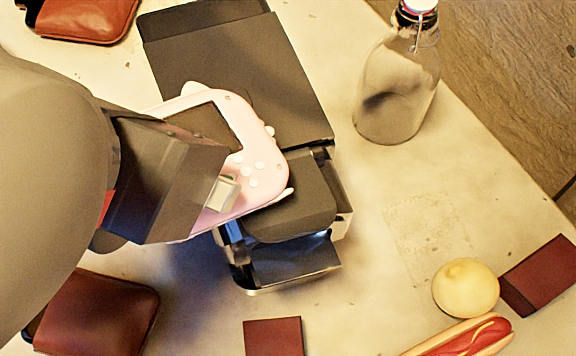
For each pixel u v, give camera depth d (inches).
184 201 16.85
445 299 27.42
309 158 22.09
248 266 29.62
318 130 22.43
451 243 30.43
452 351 27.49
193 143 16.17
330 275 30.52
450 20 39.72
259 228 20.94
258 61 23.59
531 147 39.85
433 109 33.00
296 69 23.32
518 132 40.23
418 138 32.52
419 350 27.73
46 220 9.99
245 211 19.99
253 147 20.13
